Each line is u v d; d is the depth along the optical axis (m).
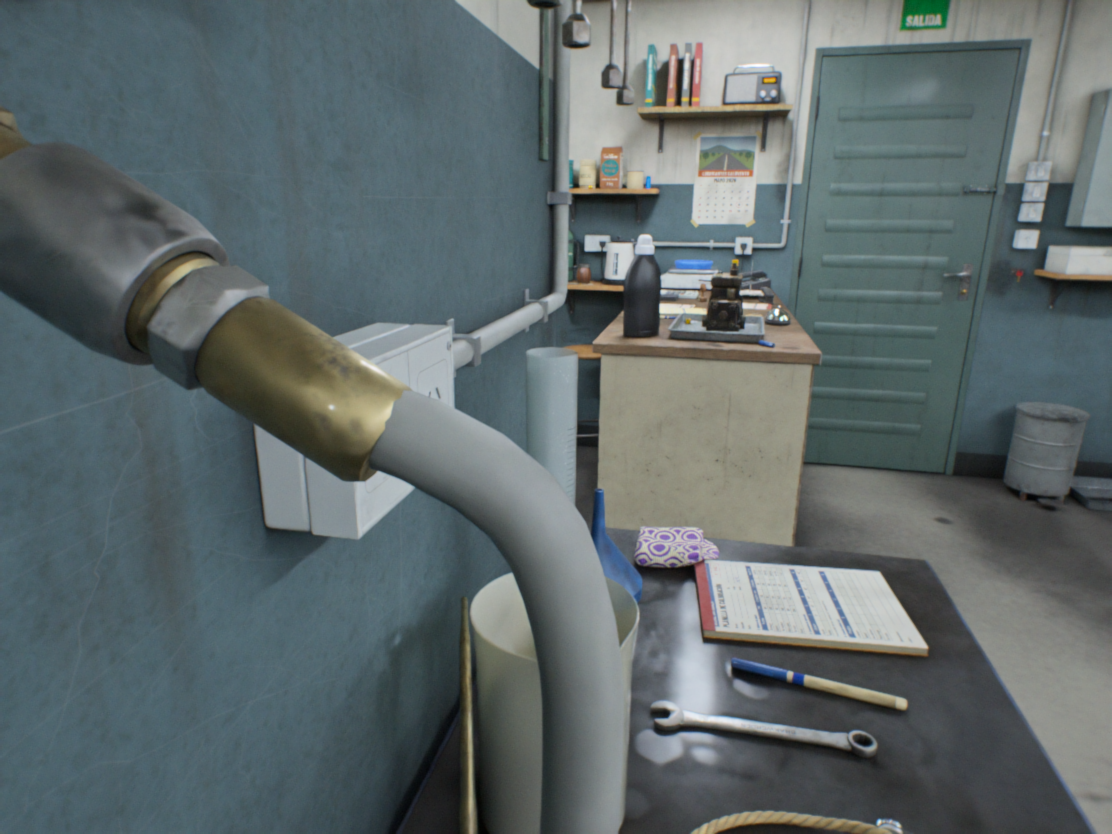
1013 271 3.317
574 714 0.102
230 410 0.294
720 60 3.347
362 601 0.425
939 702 0.600
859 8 3.171
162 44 0.246
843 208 3.408
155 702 0.264
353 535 0.312
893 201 3.353
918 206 3.336
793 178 3.417
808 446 3.758
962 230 3.324
